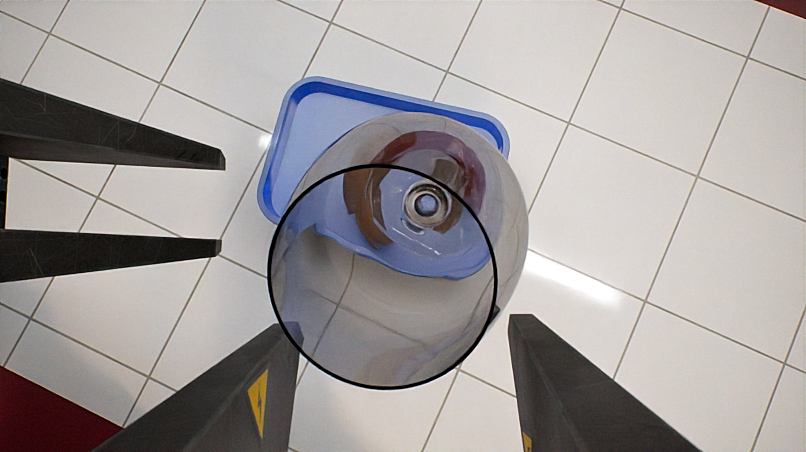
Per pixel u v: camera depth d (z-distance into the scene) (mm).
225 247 547
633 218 535
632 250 531
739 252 526
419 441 514
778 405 506
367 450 515
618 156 544
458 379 520
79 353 539
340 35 574
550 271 531
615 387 117
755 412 506
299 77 569
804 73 548
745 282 522
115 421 528
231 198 554
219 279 543
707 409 508
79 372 536
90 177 563
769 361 512
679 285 524
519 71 561
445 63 565
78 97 576
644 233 533
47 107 177
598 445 94
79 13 589
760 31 556
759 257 525
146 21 585
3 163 212
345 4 579
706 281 524
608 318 523
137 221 555
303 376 527
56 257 179
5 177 214
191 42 580
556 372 126
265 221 549
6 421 535
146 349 536
